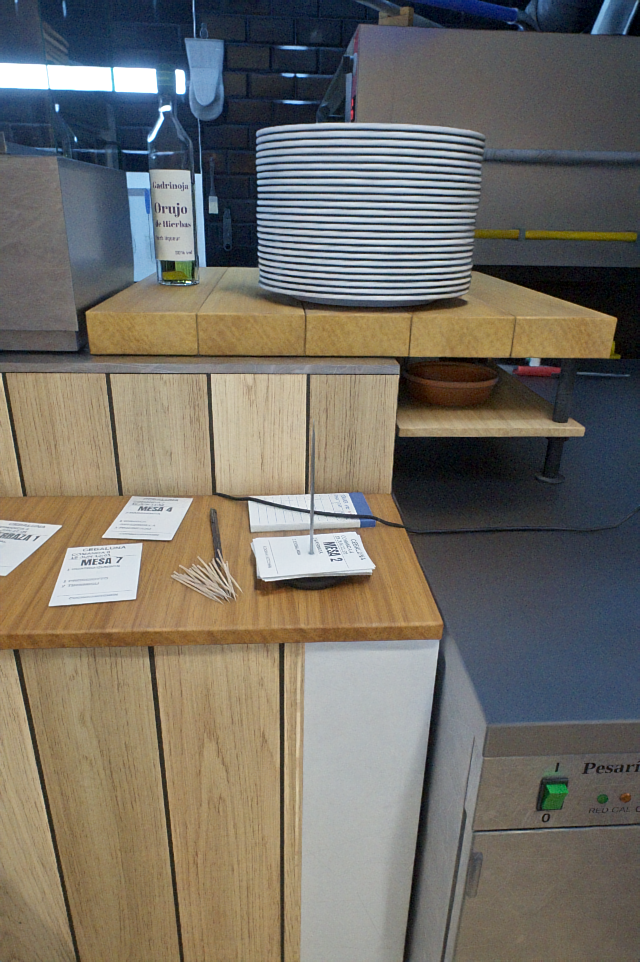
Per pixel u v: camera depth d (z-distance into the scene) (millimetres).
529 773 530
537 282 2859
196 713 646
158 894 747
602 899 601
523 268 1730
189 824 706
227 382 808
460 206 825
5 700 624
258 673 631
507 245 1655
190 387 808
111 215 980
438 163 784
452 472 984
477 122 1540
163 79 956
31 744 649
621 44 1495
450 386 961
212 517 778
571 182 1606
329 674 637
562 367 899
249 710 648
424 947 733
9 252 769
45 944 769
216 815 703
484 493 914
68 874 724
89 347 821
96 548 722
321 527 778
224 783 685
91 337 815
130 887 739
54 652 606
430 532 795
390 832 731
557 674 561
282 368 806
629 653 590
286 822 714
